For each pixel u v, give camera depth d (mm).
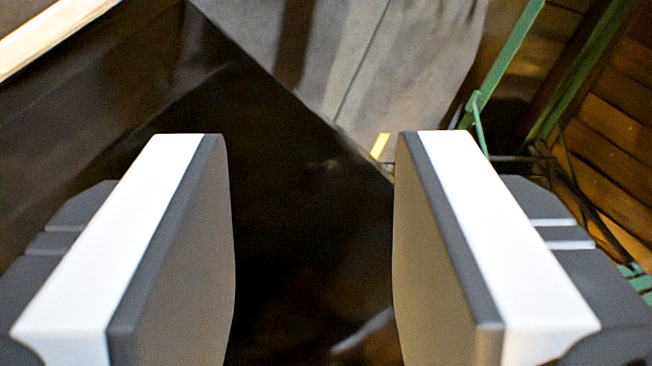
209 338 58
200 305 54
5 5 1074
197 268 53
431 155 59
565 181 2044
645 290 1868
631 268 1834
